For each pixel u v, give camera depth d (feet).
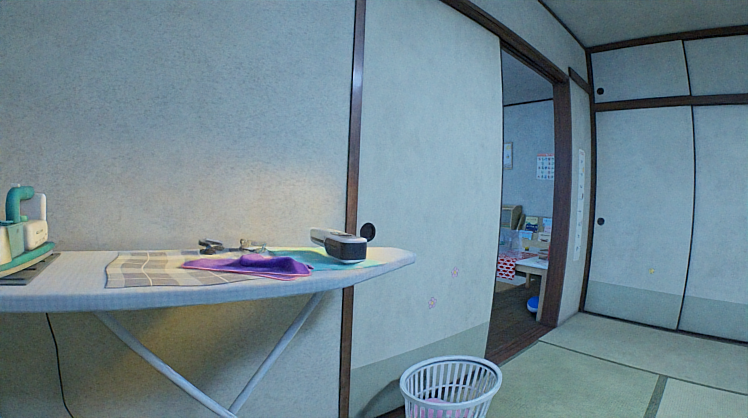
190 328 2.681
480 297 5.331
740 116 4.793
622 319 7.311
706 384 3.613
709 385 3.554
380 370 4.141
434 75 4.414
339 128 3.465
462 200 4.869
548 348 6.224
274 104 3.041
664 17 5.402
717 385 3.463
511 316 8.379
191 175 2.651
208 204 2.751
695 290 5.790
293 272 1.947
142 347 1.767
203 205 2.726
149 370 2.454
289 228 3.207
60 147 2.002
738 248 4.925
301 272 1.971
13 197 1.376
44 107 1.891
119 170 2.300
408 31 4.108
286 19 3.031
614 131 7.667
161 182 2.508
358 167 3.605
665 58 6.220
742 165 4.852
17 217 1.402
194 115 2.627
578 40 7.697
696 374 4.014
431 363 4.347
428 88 4.353
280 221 3.149
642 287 6.942
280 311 3.187
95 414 2.131
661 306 6.446
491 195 5.321
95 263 1.763
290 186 3.190
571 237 7.464
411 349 4.447
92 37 2.045
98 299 1.254
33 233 1.481
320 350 3.471
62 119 1.991
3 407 1.618
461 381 4.337
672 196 6.375
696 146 5.853
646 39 6.534
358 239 2.341
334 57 3.375
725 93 5.054
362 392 3.991
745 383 3.170
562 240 7.298
